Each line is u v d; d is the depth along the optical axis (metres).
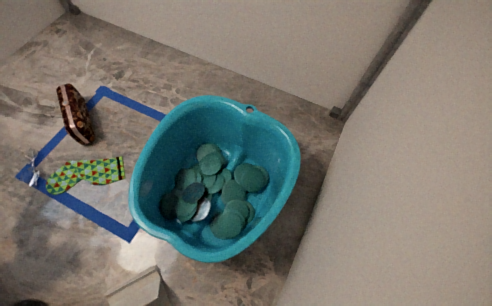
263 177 0.737
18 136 0.824
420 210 0.218
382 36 0.607
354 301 0.259
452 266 0.159
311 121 0.863
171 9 0.847
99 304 0.621
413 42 0.478
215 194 0.725
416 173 0.252
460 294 0.145
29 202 0.730
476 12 0.281
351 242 0.336
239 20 0.758
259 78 0.922
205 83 0.931
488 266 0.136
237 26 0.779
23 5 0.950
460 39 0.290
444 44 0.329
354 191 0.422
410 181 0.257
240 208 0.702
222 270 0.657
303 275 0.500
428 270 0.177
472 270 0.144
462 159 0.195
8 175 0.765
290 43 0.741
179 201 0.702
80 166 0.764
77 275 0.648
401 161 0.298
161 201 0.665
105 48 1.003
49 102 0.885
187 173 0.742
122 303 0.595
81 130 0.744
